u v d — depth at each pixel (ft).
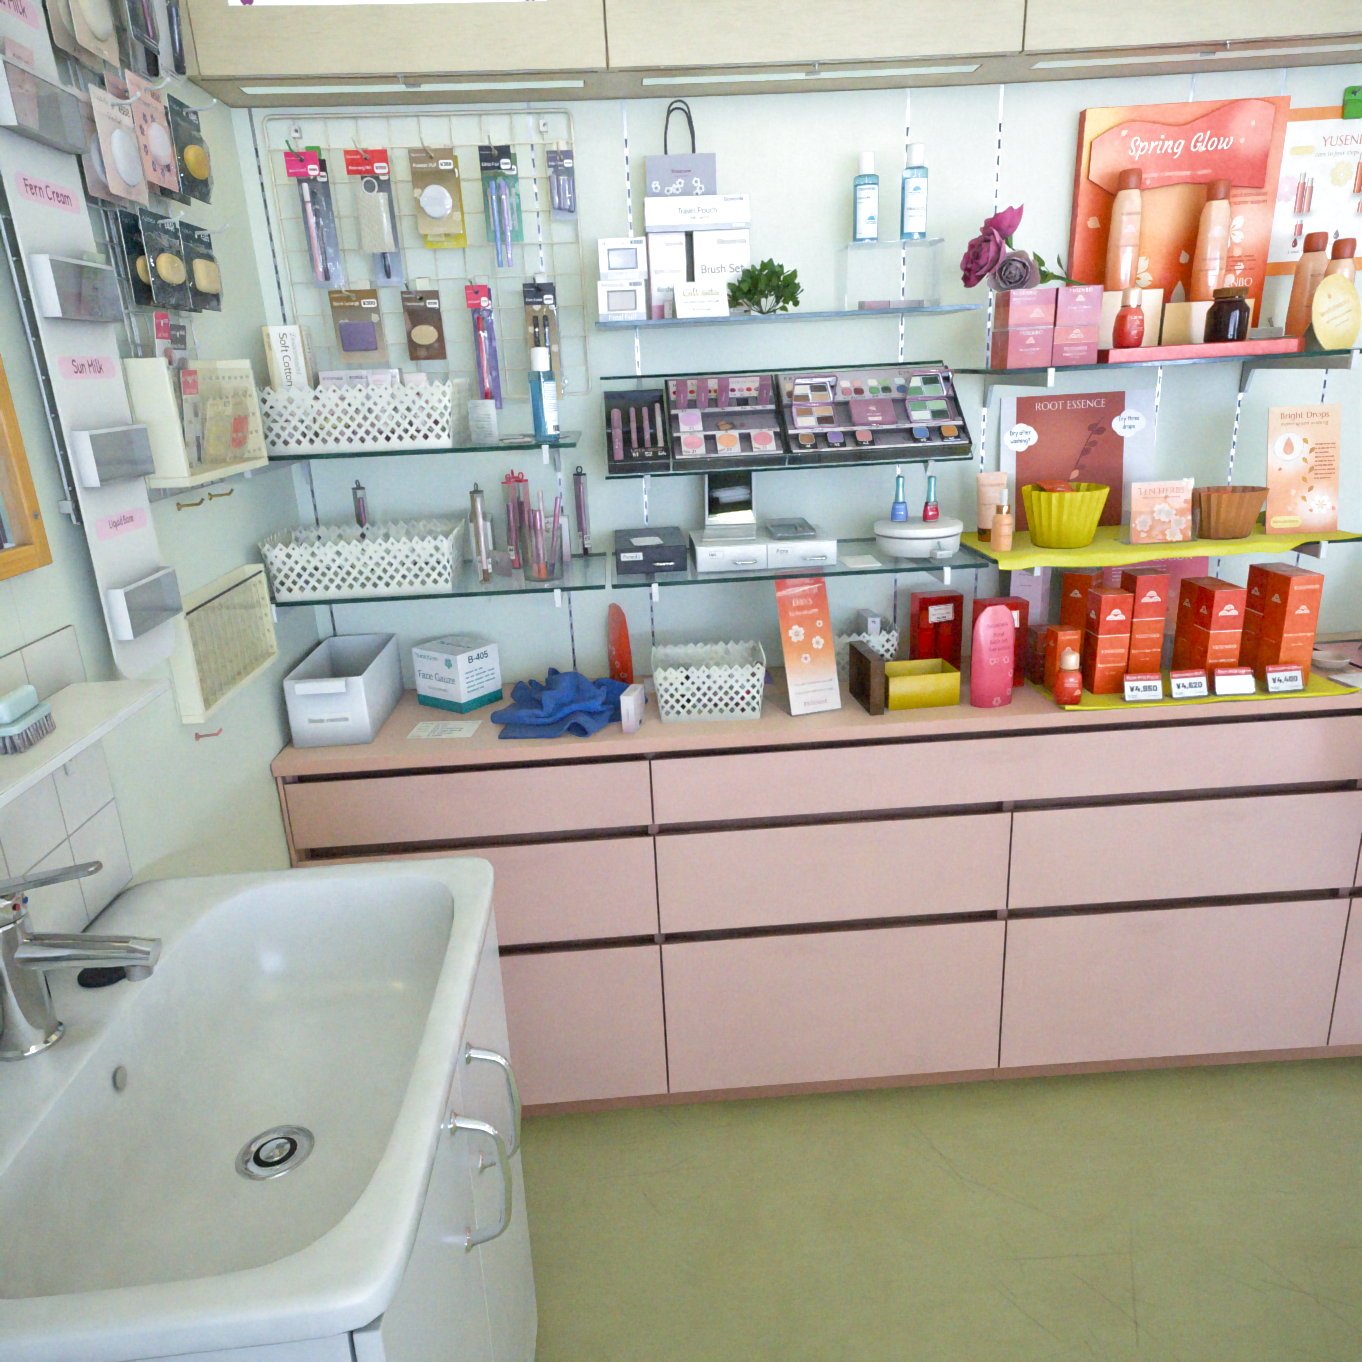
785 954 5.991
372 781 5.498
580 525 6.165
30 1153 2.590
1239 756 5.786
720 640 6.559
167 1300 2.102
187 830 4.392
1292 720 5.739
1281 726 5.745
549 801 5.600
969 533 6.361
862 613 6.346
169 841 4.222
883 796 5.722
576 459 6.156
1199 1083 6.370
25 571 3.251
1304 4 5.122
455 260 5.784
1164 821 5.882
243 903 3.748
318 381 5.605
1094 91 5.742
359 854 5.750
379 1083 3.375
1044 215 5.916
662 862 5.758
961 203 5.867
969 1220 5.443
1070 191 5.887
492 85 5.247
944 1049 6.264
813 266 5.915
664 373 6.039
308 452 5.121
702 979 6.006
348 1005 3.753
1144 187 5.796
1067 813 5.827
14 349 3.379
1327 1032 6.398
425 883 3.794
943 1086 6.418
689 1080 6.214
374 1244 2.201
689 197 5.551
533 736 5.555
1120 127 5.699
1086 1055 6.343
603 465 6.177
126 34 4.365
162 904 3.671
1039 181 5.860
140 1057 3.129
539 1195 5.725
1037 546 5.841
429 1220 2.603
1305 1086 6.320
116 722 3.170
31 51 3.306
